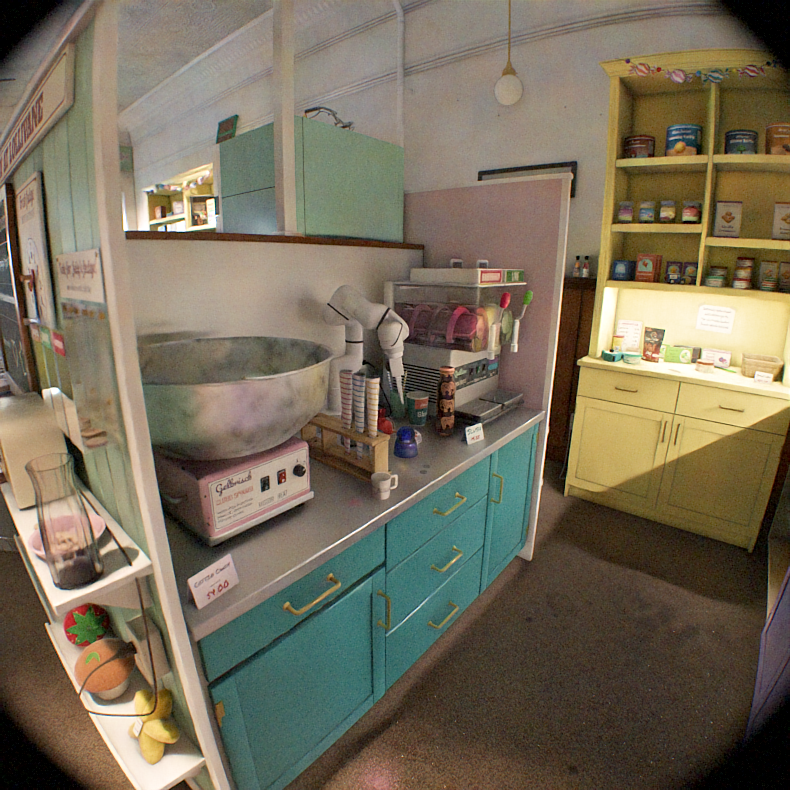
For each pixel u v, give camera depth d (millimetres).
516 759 1210
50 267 812
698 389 2162
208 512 939
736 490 2122
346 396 1328
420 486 1274
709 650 1552
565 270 3015
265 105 4679
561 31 2644
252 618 874
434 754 1236
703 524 2305
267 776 994
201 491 925
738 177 2212
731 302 2375
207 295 1374
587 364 2505
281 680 978
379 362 2078
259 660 905
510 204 1872
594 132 2693
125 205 7257
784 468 2346
